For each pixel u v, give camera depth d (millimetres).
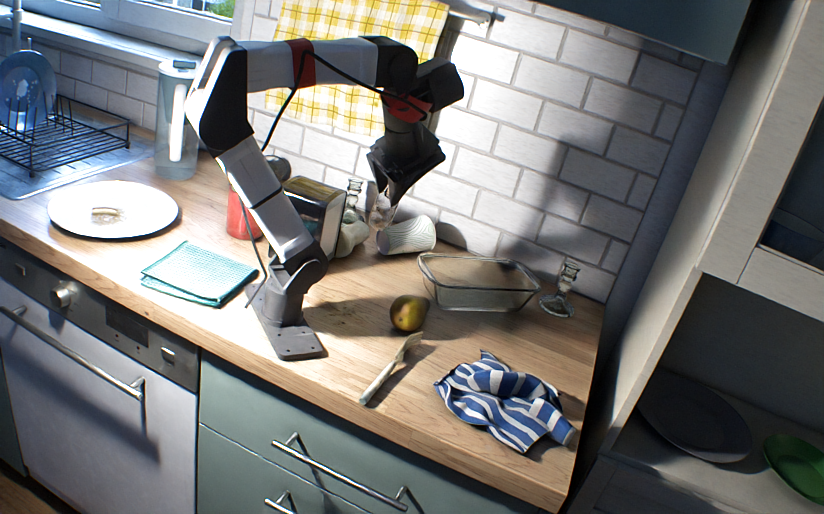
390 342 974
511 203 1277
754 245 753
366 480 907
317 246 870
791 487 950
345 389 845
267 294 903
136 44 1543
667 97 1080
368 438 871
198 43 1548
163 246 1056
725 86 1036
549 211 1254
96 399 1111
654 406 1112
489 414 849
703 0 718
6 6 1746
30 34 1603
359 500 932
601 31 1078
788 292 757
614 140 1149
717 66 1028
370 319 1018
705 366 1224
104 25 1639
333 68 727
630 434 1027
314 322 970
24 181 1144
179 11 1515
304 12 1192
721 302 1161
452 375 908
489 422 831
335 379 858
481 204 1302
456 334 1043
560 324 1167
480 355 1004
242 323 918
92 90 1583
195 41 1549
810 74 648
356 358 914
